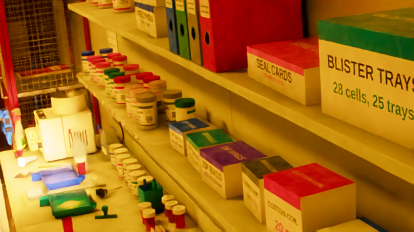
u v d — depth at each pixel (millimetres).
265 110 1800
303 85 1092
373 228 1203
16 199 2949
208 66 1435
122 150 3152
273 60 1199
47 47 5665
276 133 1757
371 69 910
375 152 867
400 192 1264
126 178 2997
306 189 1271
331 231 1207
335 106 1012
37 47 5635
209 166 1666
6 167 3383
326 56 1011
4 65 3968
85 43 4126
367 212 1389
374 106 918
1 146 5691
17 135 3583
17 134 3584
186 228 2529
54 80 4314
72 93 3558
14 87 4011
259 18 1409
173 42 1647
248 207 1534
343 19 1001
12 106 4034
